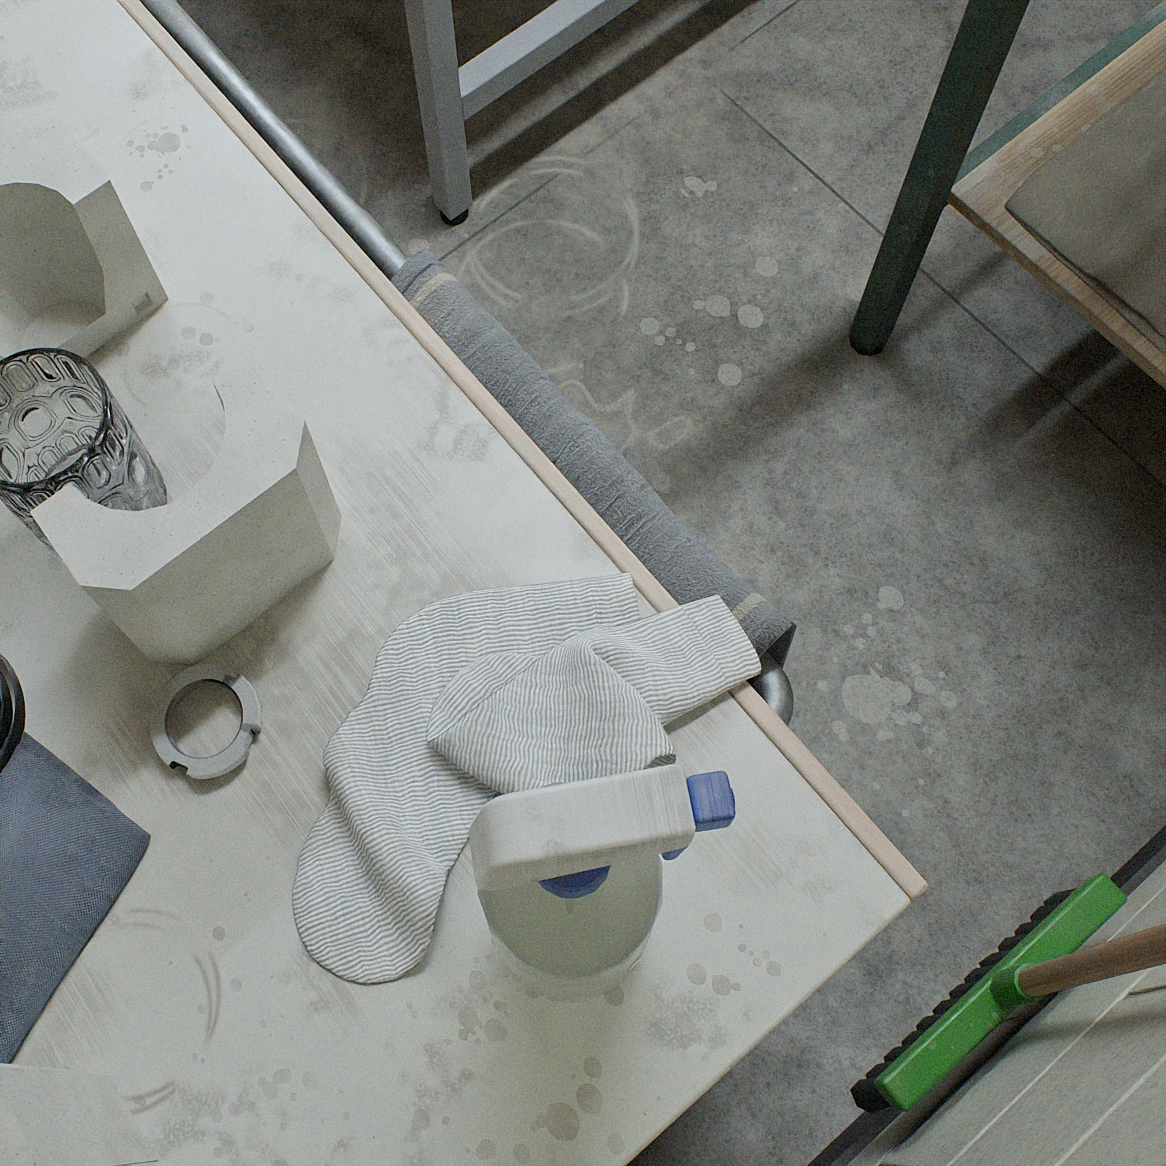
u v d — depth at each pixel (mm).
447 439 722
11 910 627
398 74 1862
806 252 1695
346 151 1817
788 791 634
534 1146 583
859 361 1628
